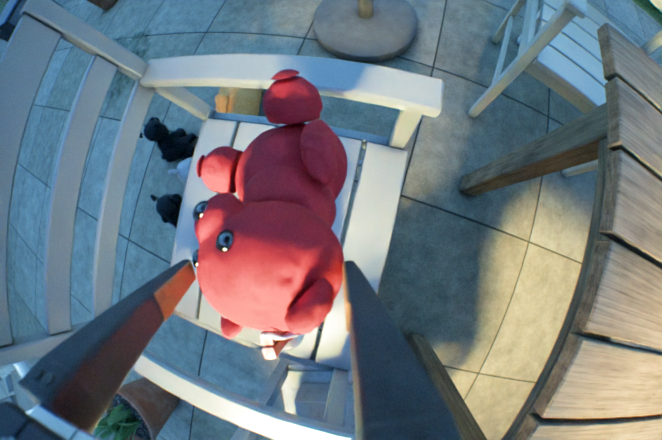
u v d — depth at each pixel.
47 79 1.323
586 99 0.435
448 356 0.864
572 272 0.800
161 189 1.048
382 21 0.871
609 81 0.174
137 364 0.333
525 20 0.511
